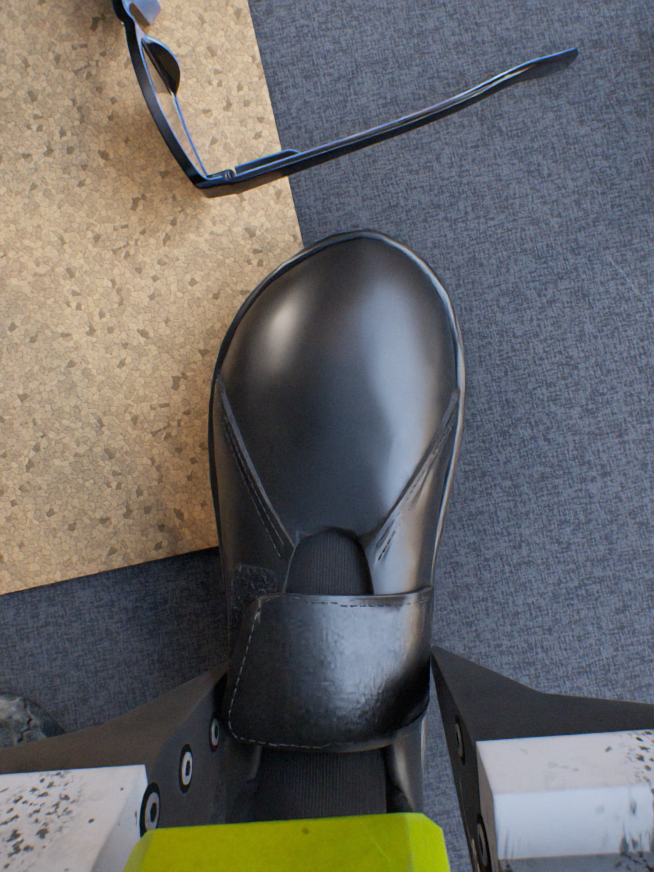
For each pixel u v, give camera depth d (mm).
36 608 197
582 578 191
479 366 194
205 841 61
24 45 201
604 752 85
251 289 195
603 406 192
